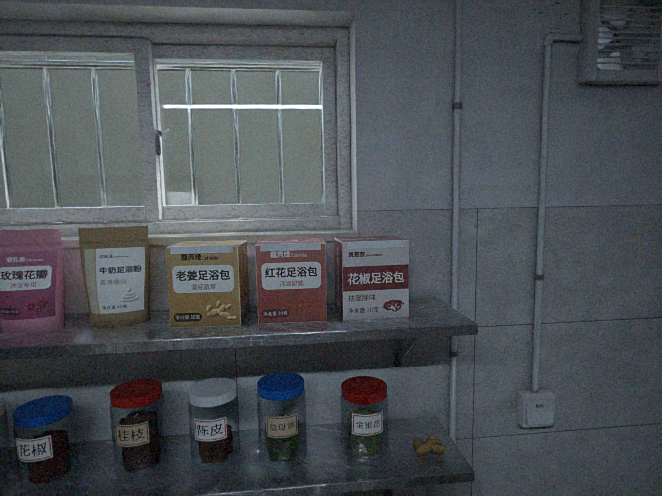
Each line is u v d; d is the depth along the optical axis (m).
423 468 0.880
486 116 1.021
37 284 0.827
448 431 1.103
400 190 1.020
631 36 1.011
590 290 1.100
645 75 1.014
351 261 0.860
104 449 0.970
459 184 1.014
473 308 1.072
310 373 1.047
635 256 1.102
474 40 0.998
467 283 1.063
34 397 0.984
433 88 1.000
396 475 0.860
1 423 0.983
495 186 1.043
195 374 1.017
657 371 1.148
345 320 0.873
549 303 1.092
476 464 1.123
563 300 1.095
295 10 0.951
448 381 1.087
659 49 1.012
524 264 1.073
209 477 0.864
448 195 1.034
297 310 0.861
